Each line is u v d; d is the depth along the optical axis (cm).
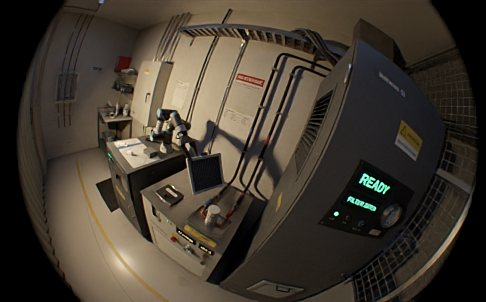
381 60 21.4
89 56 77.9
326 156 32.9
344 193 32.2
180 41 120.5
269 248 44.3
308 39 68.4
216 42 108.3
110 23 77.3
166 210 64.3
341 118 30.0
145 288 41.3
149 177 85.6
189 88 125.7
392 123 24.0
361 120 28.0
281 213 46.9
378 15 27.9
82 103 103.4
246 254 62.9
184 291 58.8
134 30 135.2
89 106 121.6
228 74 110.8
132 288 32.6
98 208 79.5
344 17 52.2
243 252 77.2
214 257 56.6
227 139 121.6
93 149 148.9
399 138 23.5
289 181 63.1
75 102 86.7
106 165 145.1
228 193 104.1
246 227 134.2
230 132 119.4
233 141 120.2
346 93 28.9
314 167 36.7
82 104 104.1
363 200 29.9
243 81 107.9
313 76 90.1
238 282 59.2
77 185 72.9
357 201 30.7
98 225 62.8
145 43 142.3
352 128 29.3
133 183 70.3
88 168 110.3
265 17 89.6
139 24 120.9
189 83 124.7
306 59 84.4
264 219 77.0
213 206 69.4
